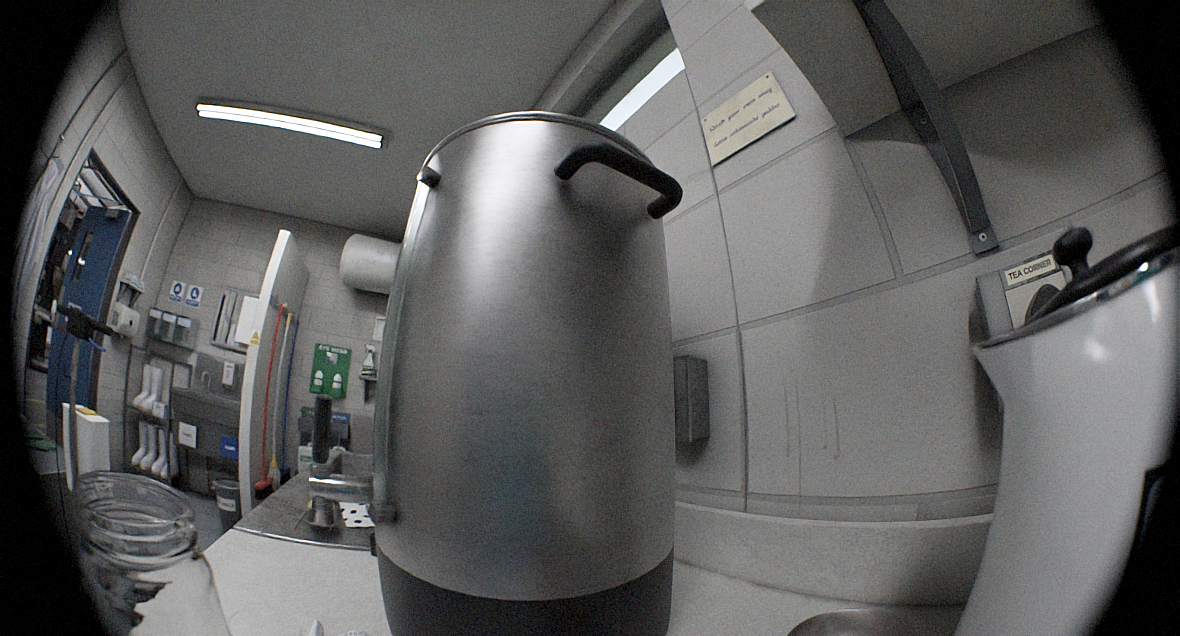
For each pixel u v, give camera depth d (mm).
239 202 1767
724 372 390
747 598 234
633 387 197
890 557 162
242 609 82
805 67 212
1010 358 56
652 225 258
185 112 720
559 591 138
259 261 1908
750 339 368
